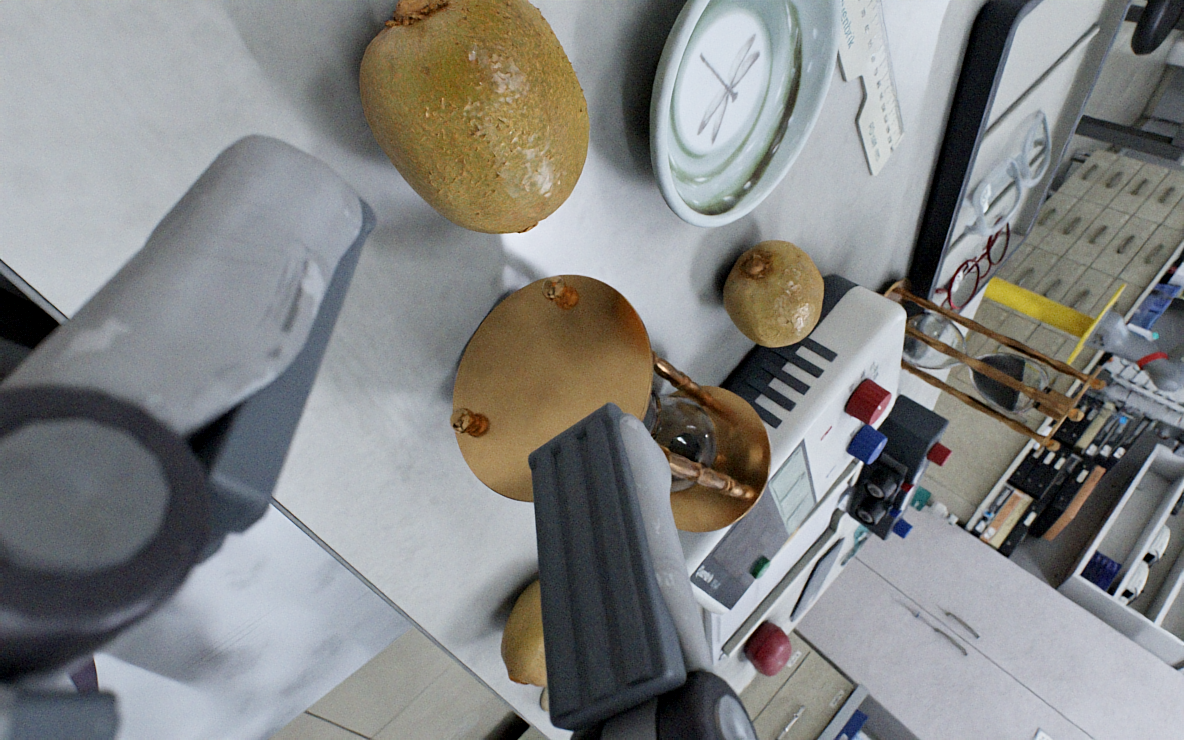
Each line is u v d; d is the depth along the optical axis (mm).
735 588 410
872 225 402
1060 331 3274
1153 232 3658
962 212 504
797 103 241
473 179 132
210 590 392
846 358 343
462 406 201
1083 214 3818
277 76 132
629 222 235
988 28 345
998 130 444
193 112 125
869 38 280
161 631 382
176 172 128
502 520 280
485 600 306
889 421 658
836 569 1121
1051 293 3449
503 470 185
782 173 246
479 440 193
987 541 2828
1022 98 453
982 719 2378
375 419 199
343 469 200
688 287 287
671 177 200
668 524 73
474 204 138
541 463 84
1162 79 5069
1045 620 2567
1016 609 2609
